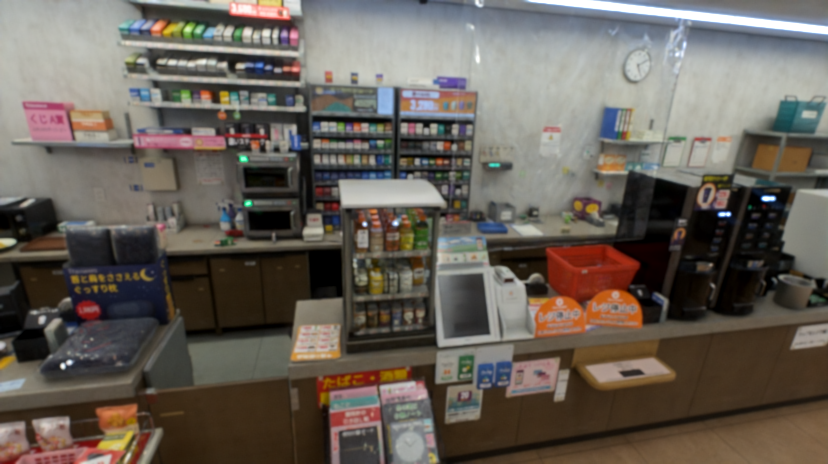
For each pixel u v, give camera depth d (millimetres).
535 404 2240
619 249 2644
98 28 2978
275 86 3367
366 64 3471
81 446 1590
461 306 2011
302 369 1802
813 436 2604
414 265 1907
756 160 4613
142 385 1740
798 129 4343
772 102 4559
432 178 3628
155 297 1983
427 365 1986
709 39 4130
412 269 1926
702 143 4502
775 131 4446
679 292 2263
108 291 1924
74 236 1844
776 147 4403
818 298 2638
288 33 3040
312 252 3889
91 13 2941
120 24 3000
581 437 2468
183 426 1792
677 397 2498
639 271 2480
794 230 2930
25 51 2926
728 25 3859
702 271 2219
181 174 3420
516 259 3719
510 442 2292
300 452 1981
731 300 2357
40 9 2870
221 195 3547
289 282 3316
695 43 4109
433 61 3588
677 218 2136
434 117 3451
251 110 3384
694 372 2459
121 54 3060
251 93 3094
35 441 1658
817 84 4620
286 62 3162
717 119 4465
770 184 2258
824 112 4774
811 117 4332
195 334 3349
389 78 3550
